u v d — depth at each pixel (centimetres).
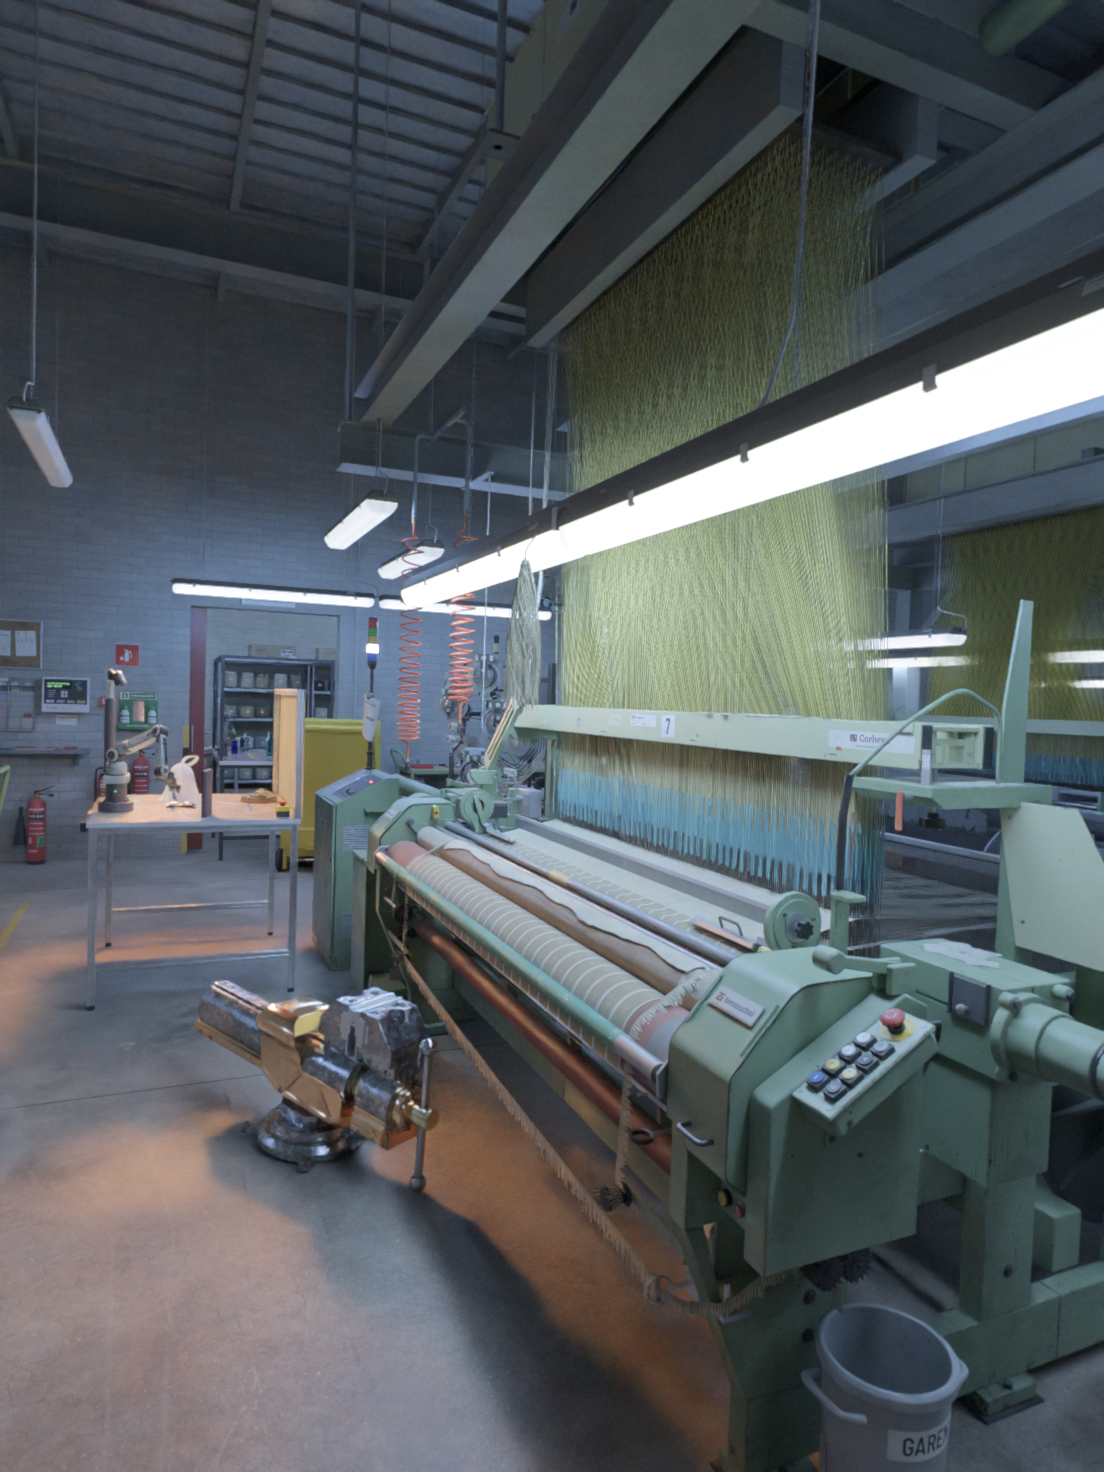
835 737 214.7
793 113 218.8
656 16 199.5
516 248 278.9
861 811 221.9
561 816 380.9
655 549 298.7
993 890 272.1
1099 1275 215.6
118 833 424.3
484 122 562.1
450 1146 306.8
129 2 474.8
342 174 623.8
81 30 494.7
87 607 782.3
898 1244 258.9
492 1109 335.5
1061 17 467.1
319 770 761.4
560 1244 253.6
